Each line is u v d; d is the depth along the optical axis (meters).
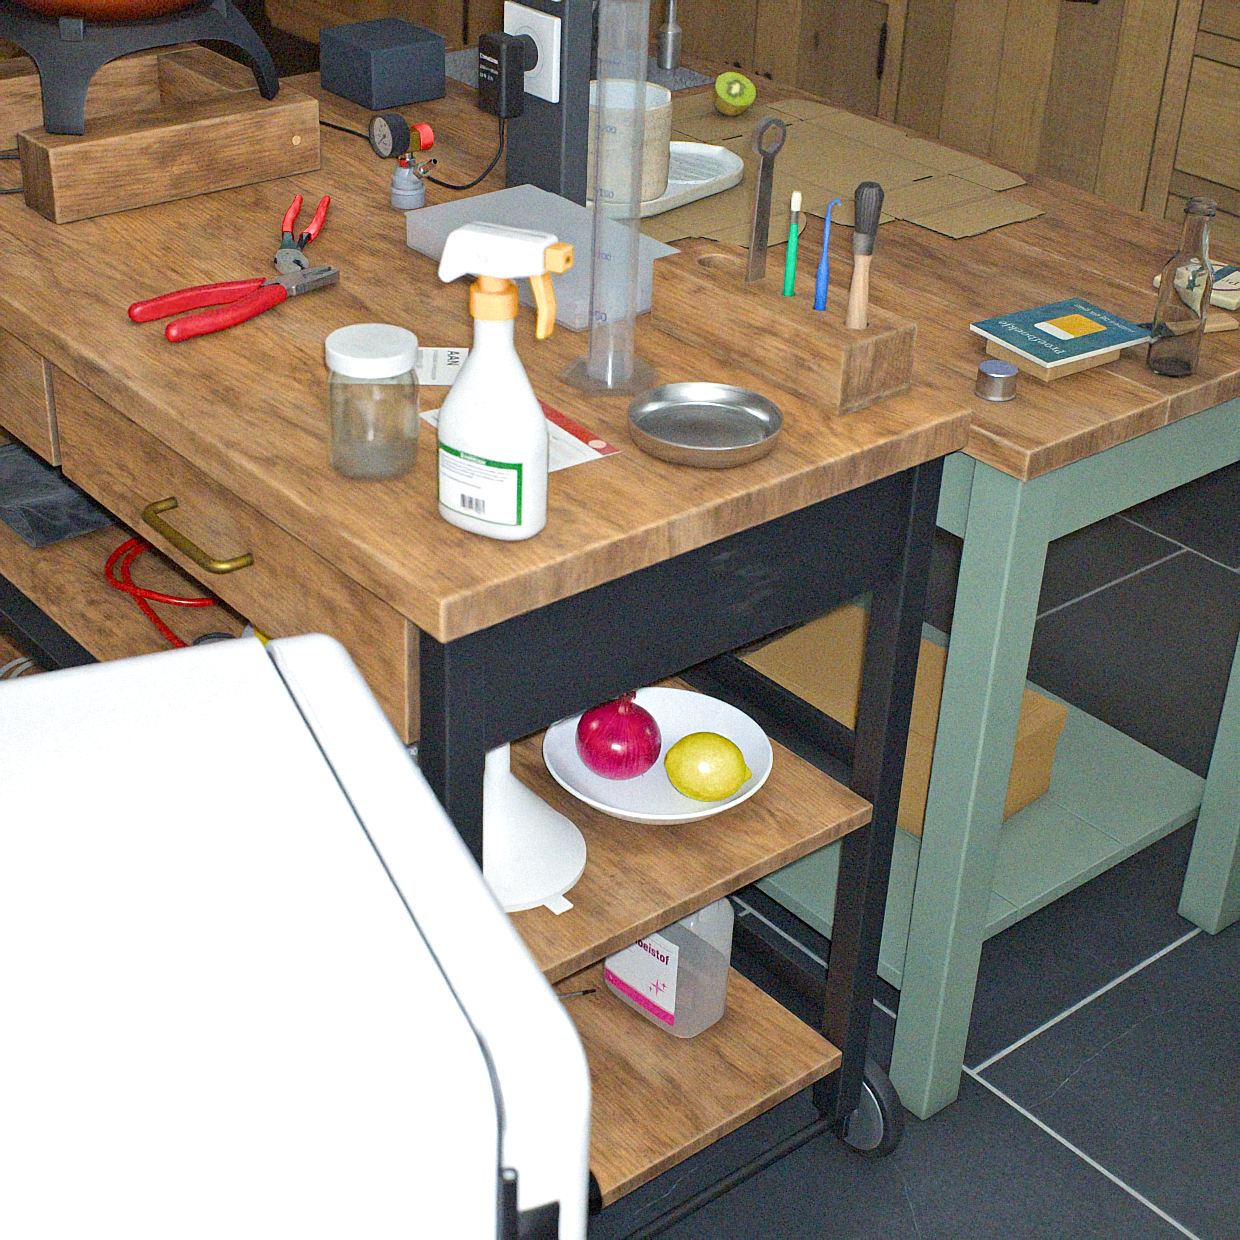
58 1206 0.968
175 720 1.292
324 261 1.946
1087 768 2.511
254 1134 1.004
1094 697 2.954
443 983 1.090
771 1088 2.004
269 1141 1.005
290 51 5.612
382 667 1.534
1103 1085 2.271
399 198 2.071
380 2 5.289
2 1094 1.007
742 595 1.662
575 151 2.107
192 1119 1.001
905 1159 2.164
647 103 2.290
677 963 2.006
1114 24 3.593
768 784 1.920
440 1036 1.055
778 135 1.724
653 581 1.584
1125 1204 2.121
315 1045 1.045
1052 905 2.540
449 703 1.478
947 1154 2.172
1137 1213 2.111
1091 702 2.942
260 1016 1.062
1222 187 3.524
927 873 2.080
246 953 1.104
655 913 1.752
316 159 2.159
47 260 1.921
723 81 2.562
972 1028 2.342
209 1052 1.038
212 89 2.174
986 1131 2.203
